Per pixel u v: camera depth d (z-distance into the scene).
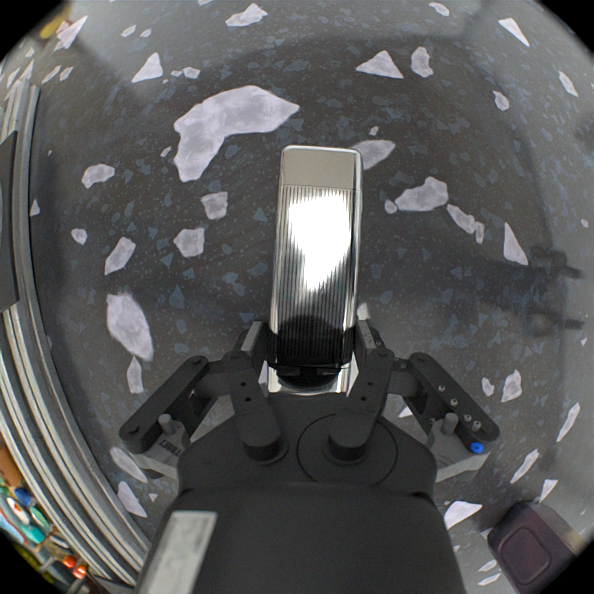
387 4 0.150
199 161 0.167
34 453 0.163
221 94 0.163
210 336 0.176
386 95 0.160
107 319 0.177
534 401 0.173
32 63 0.159
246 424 0.074
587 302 0.165
